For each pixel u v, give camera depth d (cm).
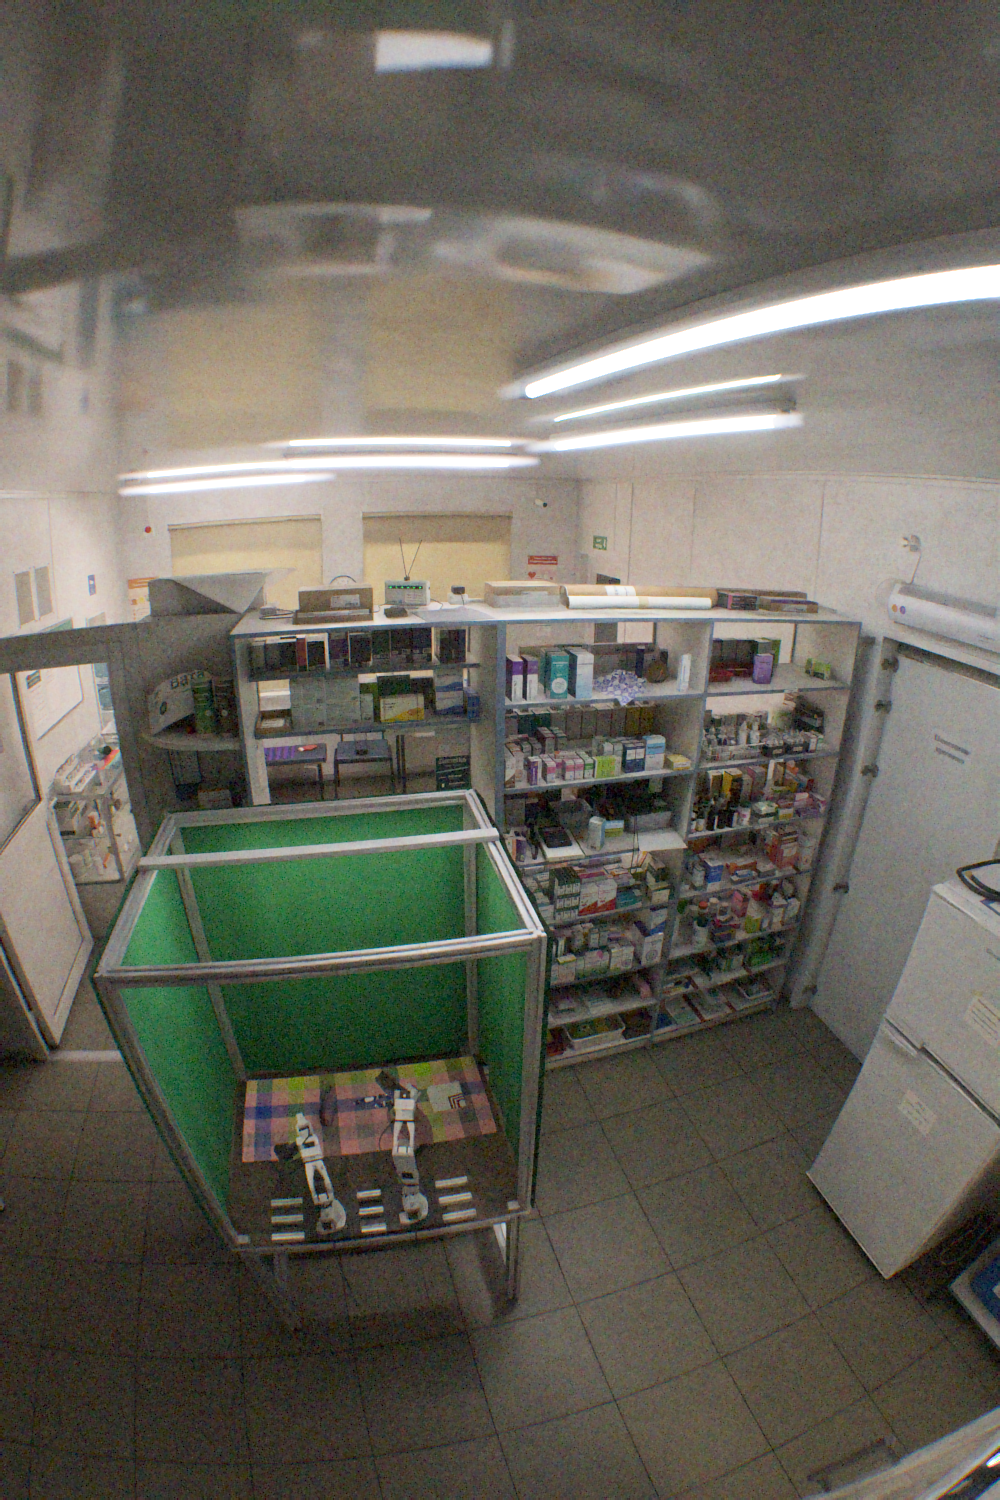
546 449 292.2
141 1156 210.0
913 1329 140.6
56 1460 79.9
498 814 225.3
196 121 28.3
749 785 283.4
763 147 33.4
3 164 24.8
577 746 261.9
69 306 57.3
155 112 25.8
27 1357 110.6
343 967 106.3
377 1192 150.2
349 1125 173.7
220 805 225.8
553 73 27.4
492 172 41.7
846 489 258.8
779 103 27.3
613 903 256.9
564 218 50.9
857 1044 277.7
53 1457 80.4
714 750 252.7
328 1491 99.6
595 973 266.3
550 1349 155.0
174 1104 122.3
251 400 142.3
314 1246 133.7
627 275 65.8
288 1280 158.1
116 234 42.6
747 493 332.3
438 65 26.4
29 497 289.9
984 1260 149.0
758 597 249.2
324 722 223.2
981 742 209.4
